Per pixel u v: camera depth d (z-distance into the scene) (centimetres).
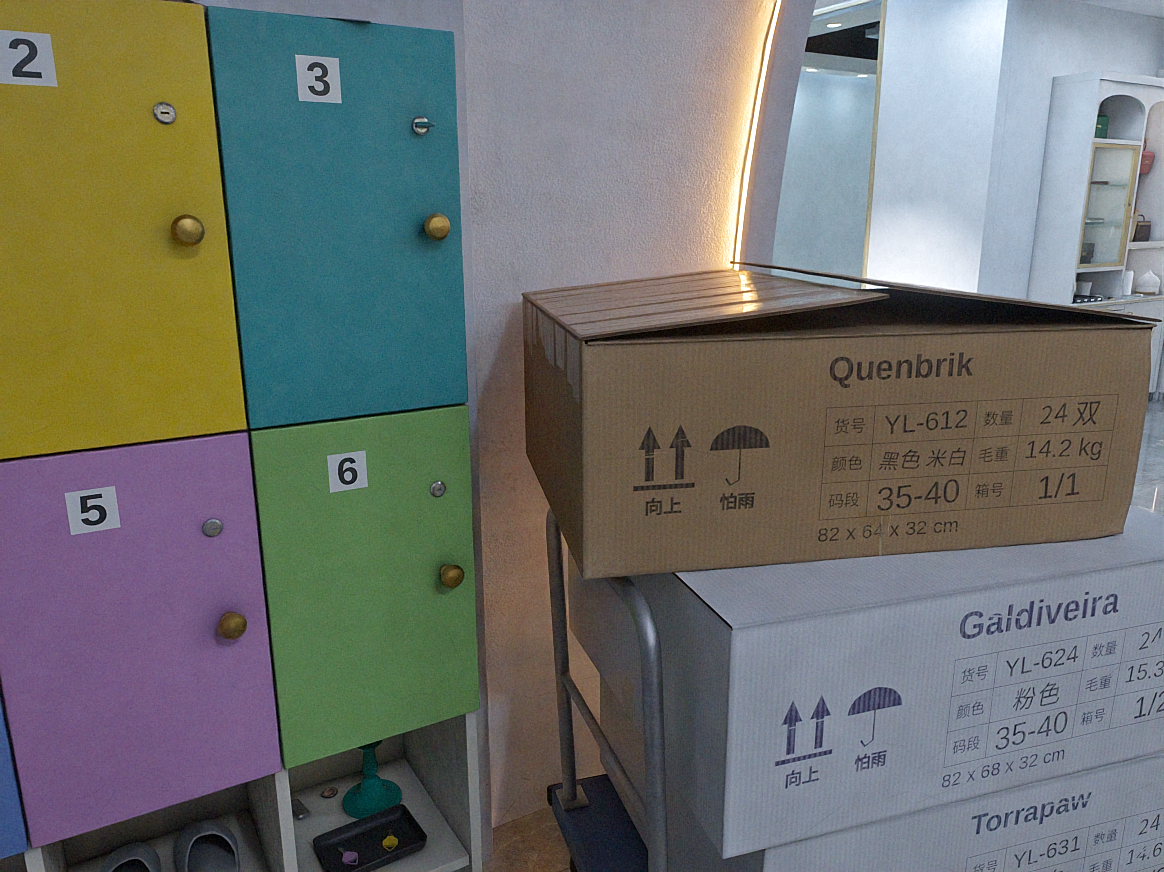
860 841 117.5
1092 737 126.3
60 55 89.1
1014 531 125.5
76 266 93.6
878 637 109.6
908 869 121.5
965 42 535.9
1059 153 548.0
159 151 95.4
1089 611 119.7
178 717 109.3
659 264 186.6
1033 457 123.2
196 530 105.7
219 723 112.1
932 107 561.4
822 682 108.4
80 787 105.0
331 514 114.0
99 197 93.4
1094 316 129.7
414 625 123.7
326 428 111.3
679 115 181.4
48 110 89.5
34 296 92.2
